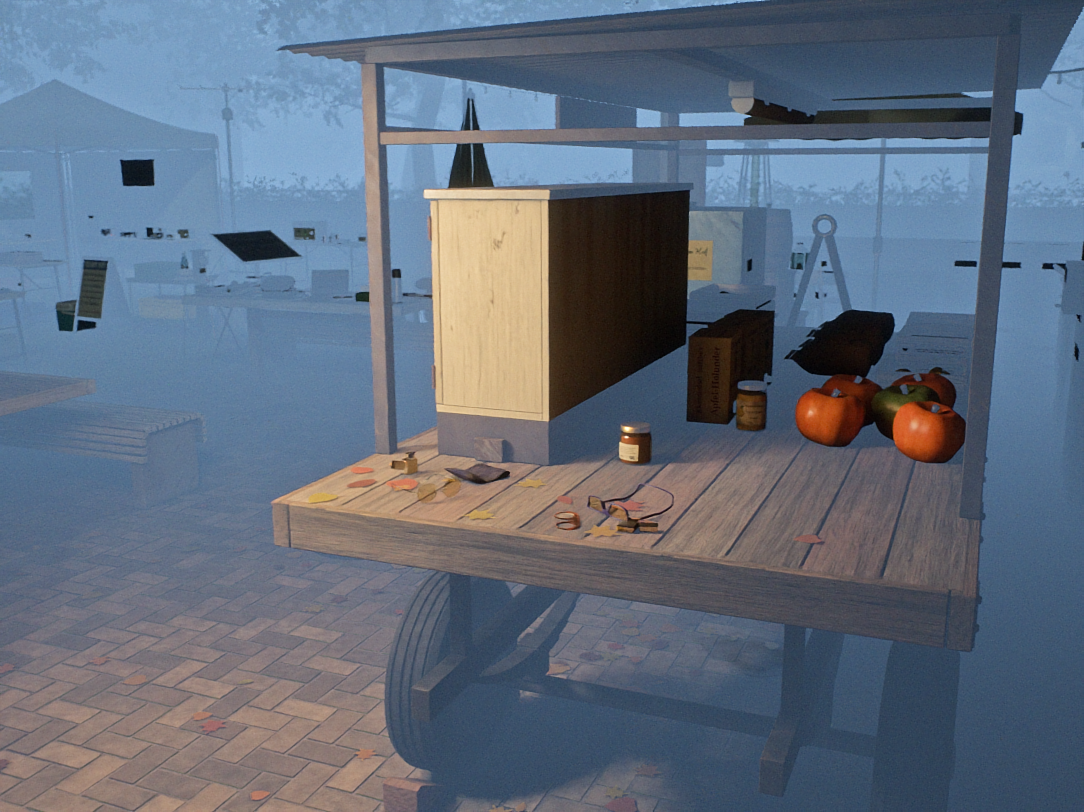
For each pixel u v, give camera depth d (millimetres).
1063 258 11637
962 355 3700
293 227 15218
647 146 4681
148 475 5663
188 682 3745
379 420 2809
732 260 4546
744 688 3690
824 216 4884
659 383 3567
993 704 3566
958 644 1899
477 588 3075
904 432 2719
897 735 2439
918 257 12843
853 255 13129
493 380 2714
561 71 3309
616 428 3095
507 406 2714
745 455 2797
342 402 8280
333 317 8623
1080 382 5273
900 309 12407
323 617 4297
